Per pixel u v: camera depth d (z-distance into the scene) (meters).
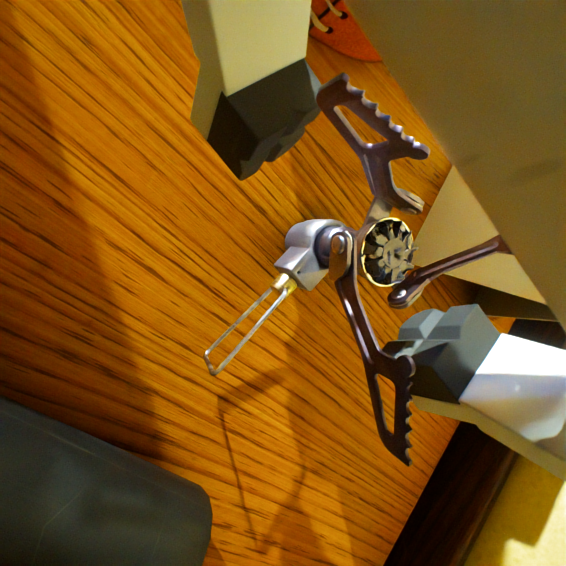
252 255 0.110
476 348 0.065
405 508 0.172
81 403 0.093
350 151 0.122
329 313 0.129
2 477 0.062
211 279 0.105
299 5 0.052
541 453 0.052
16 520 0.062
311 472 0.138
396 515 0.169
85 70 0.082
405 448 0.064
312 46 0.108
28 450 0.067
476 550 0.171
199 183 0.099
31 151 0.079
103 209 0.088
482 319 0.067
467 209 0.138
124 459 0.085
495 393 0.060
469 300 0.169
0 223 0.079
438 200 0.145
